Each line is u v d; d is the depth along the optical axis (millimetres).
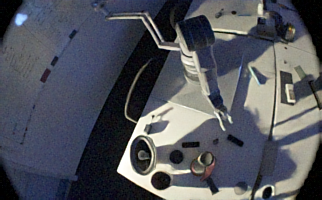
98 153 1907
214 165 643
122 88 2201
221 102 561
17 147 1052
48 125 1426
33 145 1254
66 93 1580
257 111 703
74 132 1783
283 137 570
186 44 321
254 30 872
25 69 1036
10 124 958
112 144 1874
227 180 632
